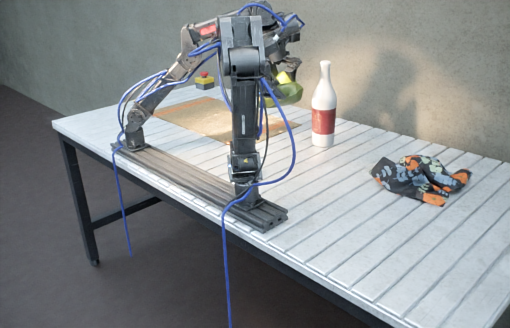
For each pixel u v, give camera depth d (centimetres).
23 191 288.0
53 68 406.9
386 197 119.8
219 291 196.4
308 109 200.5
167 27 258.2
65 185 293.9
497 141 145.9
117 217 216.6
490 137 147.1
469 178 126.1
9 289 201.8
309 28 185.7
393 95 167.7
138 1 271.2
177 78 138.2
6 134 385.0
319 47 185.1
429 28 149.9
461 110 151.1
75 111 402.0
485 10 136.0
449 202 116.4
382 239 102.4
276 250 101.6
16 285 204.2
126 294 196.5
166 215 255.8
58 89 414.8
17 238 239.0
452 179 118.6
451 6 142.7
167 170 133.2
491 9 134.7
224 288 198.1
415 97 161.6
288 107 192.9
